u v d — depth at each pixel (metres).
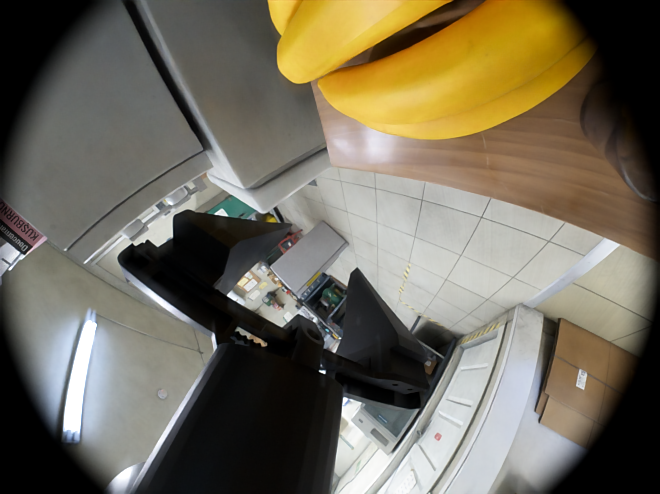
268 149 0.259
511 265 0.723
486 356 0.941
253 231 0.076
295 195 2.101
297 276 1.687
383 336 0.081
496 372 0.668
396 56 0.053
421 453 0.803
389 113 0.071
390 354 0.070
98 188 0.139
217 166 0.296
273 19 0.073
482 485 0.317
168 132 0.177
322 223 1.987
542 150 0.068
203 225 0.056
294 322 0.069
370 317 0.097
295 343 0.056
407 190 0.948
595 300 0.416
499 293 0.878
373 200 1.211
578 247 0.421
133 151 0.156
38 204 0.089
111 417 0.663
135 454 0.593
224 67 0.163
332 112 0.162
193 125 0.213
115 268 1.679
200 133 0.227
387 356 0.071
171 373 1.571
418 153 0.133
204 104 0.169
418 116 0.066
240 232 0.067
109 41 0.082
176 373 1.637
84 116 0.100
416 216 1.026
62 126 0.086
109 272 1.627
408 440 1.023
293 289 1.627
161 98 0.153
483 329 1.116
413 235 1.153
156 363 1.490
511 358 0.624
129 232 0.204
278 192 0.306
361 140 0.164
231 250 0.058
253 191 0.279
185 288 0.059
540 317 0.681
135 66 0.115
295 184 0.327
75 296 1.037
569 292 0.518
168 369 1.579
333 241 1.912
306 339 0.051
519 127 0.071
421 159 0.134
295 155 0.300
